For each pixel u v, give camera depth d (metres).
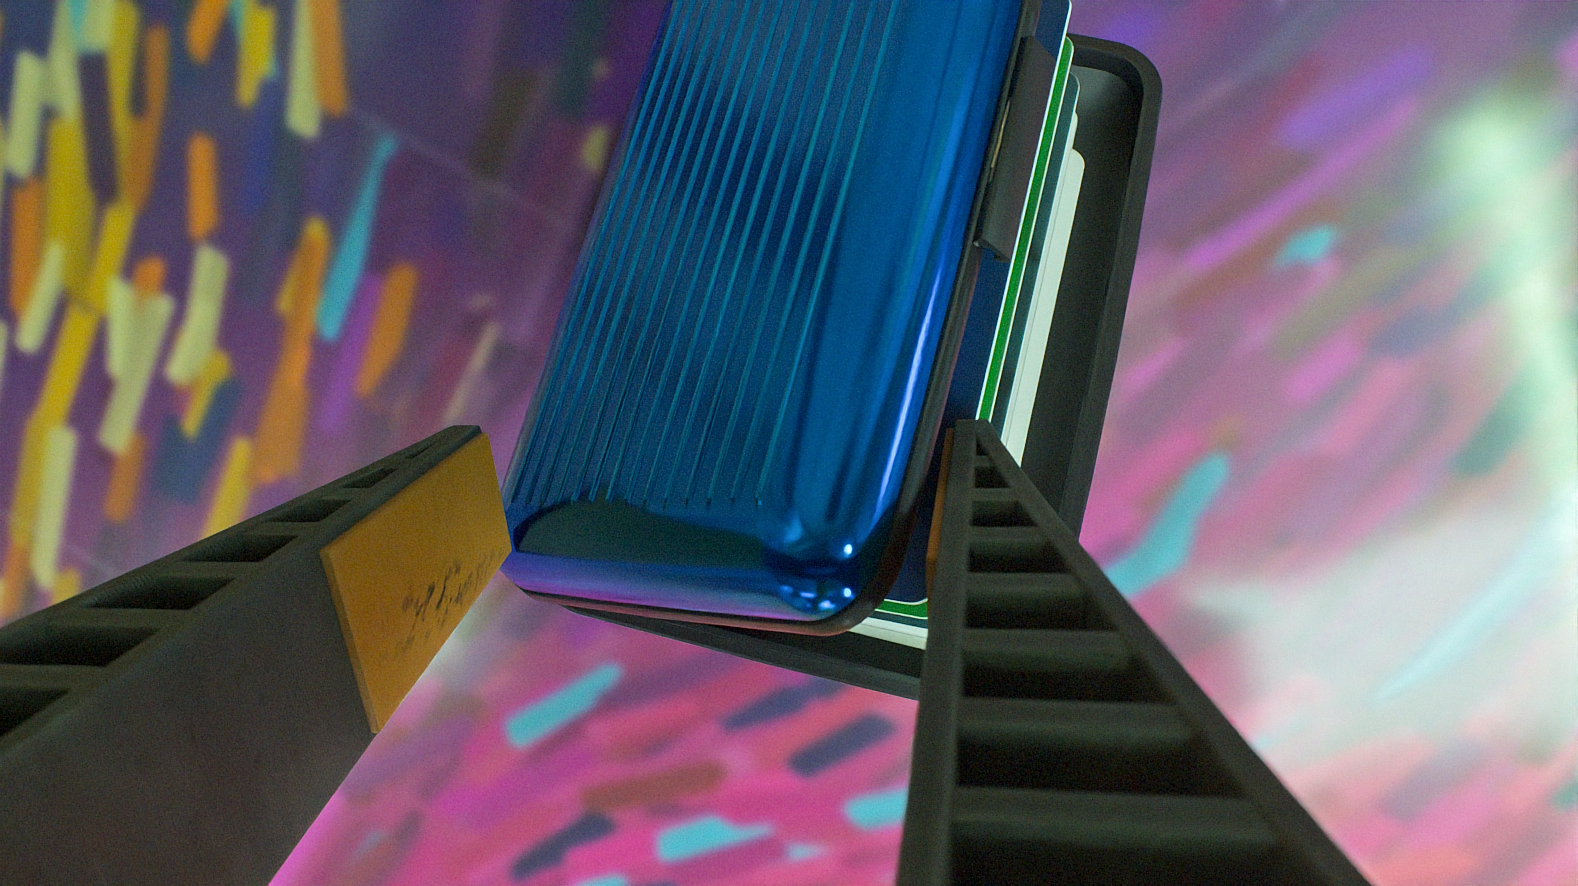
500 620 0.288
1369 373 0.238
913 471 0.109
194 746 0.090
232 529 0.110
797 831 0.284
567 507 0.138
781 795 0.283
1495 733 0.247
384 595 0.116
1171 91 0.235
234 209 0.280
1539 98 0.223
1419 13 0.224
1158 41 0.233
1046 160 0.150
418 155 0.268
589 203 0.262
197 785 0.091
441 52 0.262
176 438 0.295
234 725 0.095
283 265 0.280
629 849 0.294
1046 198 0.158
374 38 0.264
